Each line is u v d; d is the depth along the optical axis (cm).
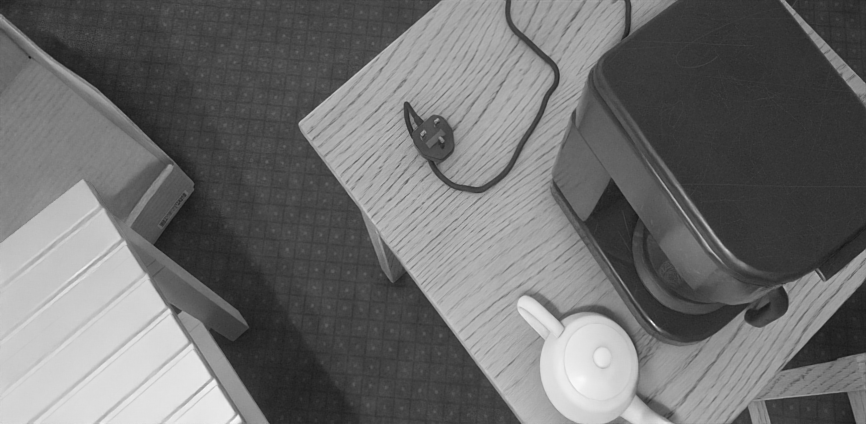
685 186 67.5
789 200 67.2
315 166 179.6
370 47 187.3
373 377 167.7
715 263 68.8
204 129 181.7
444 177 100.2
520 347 95.5
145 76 185.0
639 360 95.2
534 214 99.7
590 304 96.9
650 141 68.5
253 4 189.9
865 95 104.0
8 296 93.4
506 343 95.6
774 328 96.2
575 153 84.5
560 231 99.2
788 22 71.4
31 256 94.6
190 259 174.0
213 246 174.8
